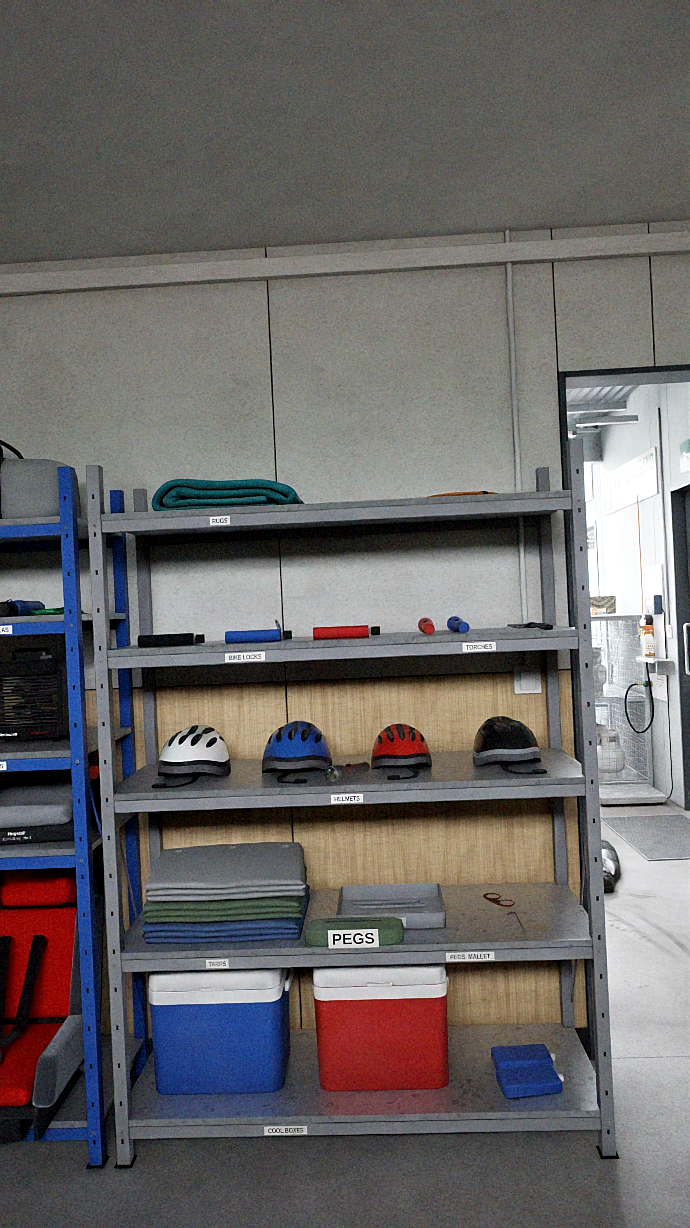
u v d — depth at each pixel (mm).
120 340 2587
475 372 2542
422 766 2313
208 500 2205
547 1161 2074
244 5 1546
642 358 2521
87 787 2151
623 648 6631
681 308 2516
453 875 2545
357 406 2557
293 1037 2508
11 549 2584
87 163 2053
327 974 2211
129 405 2586
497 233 2539
